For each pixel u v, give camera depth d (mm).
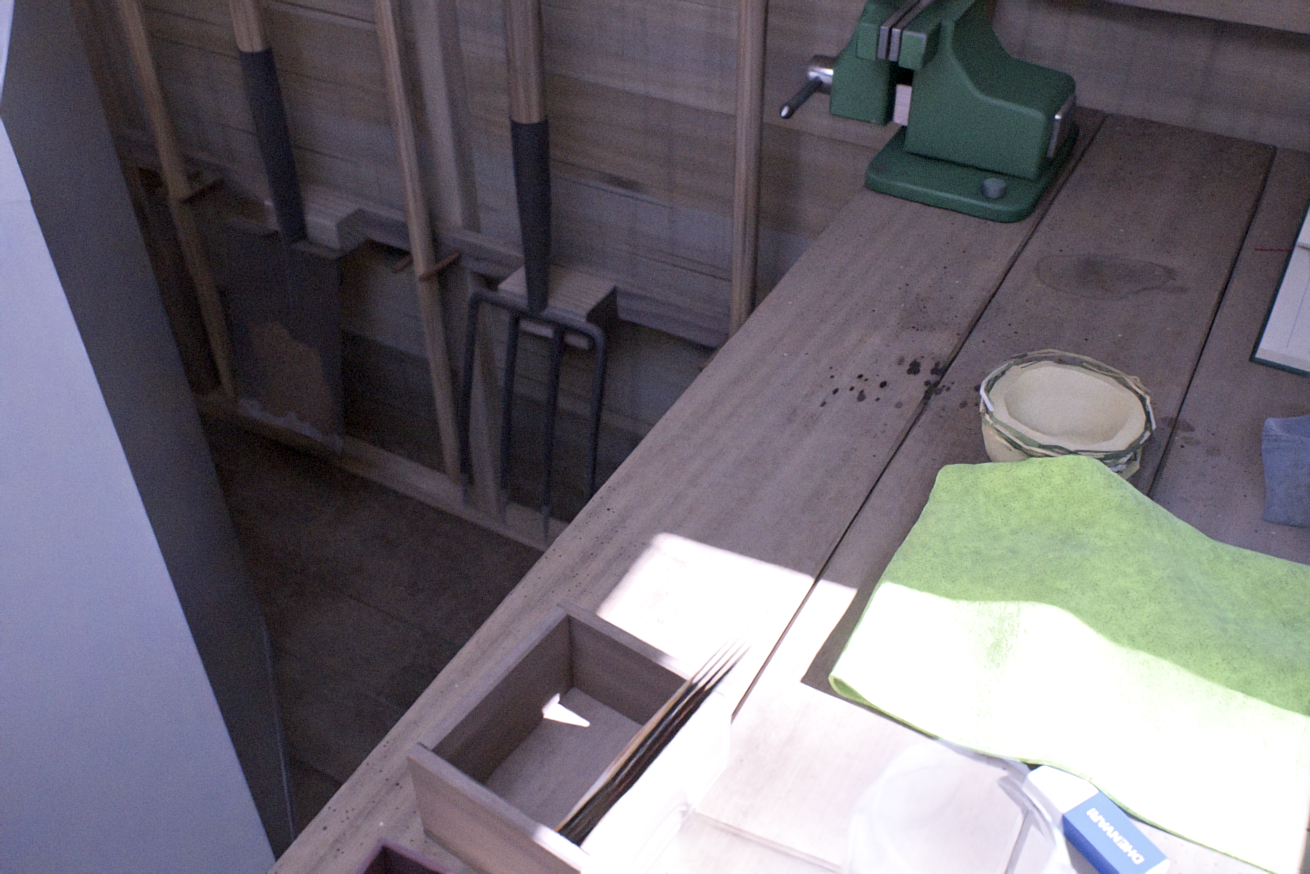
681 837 539
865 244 906
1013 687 580
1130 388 703
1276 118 1034
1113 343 807
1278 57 1006
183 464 1218
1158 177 972
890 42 907
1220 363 788
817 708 589
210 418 2119
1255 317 826
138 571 960
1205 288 853
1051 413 714
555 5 1335
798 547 671
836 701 592
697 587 651
